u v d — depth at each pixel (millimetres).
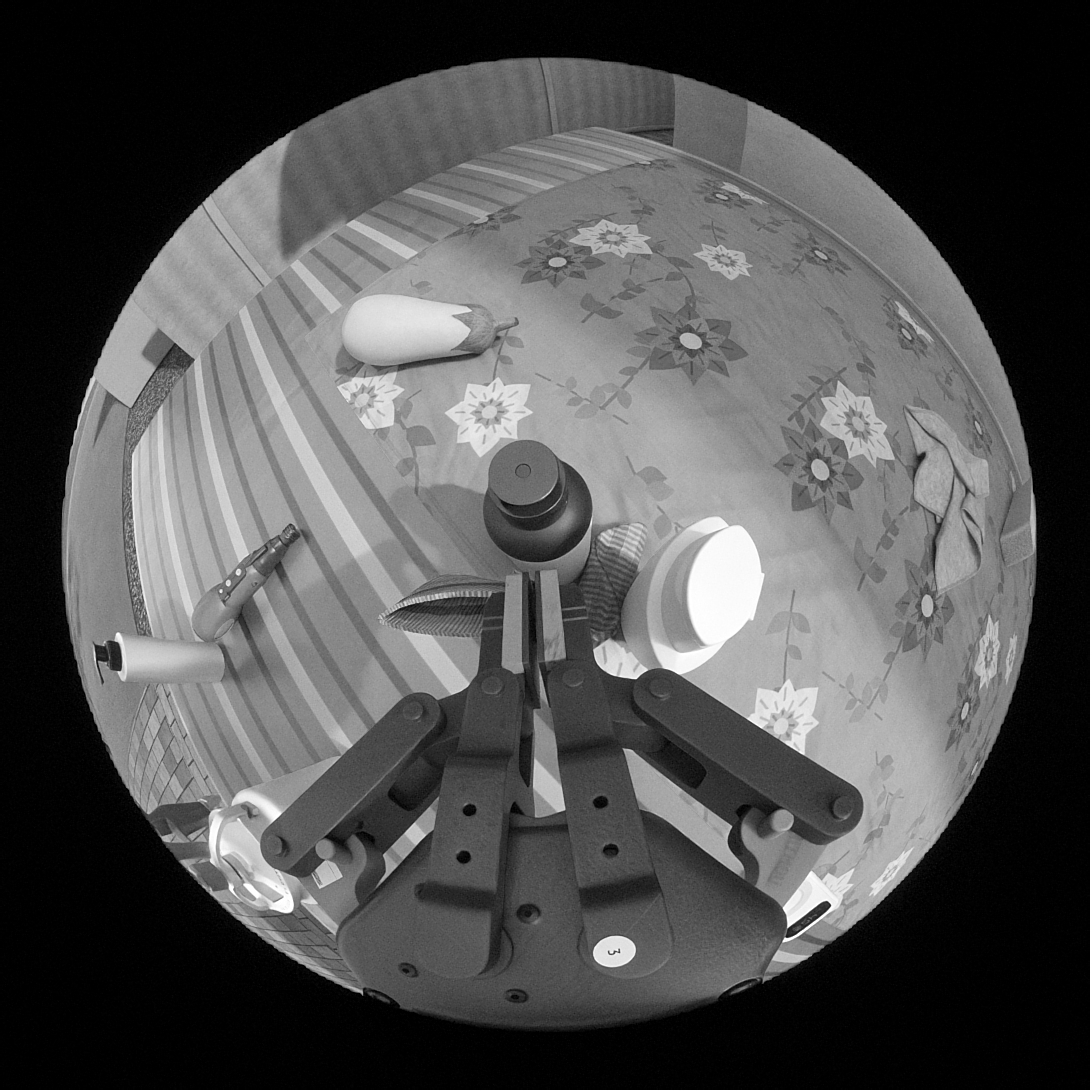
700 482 301
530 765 84
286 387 375
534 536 174
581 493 180
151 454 403
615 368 333
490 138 1535
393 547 314
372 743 71
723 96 408
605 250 376
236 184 671
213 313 1367
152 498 377
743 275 354
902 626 253
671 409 318
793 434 304
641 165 442
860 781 225
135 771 1037
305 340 392
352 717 284
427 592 146
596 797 55
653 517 299
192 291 1108
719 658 270
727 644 271
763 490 295
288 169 908
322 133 784
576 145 483
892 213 249
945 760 203
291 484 341
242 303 1493
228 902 791
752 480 298
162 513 365
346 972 721
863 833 207
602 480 309
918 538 268
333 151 1006
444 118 1196
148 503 377
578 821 52
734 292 348
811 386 313
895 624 255
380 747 70
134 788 989
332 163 1095
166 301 970
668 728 69
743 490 297
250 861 116
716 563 114
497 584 140
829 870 202
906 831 189
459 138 1425
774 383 317
